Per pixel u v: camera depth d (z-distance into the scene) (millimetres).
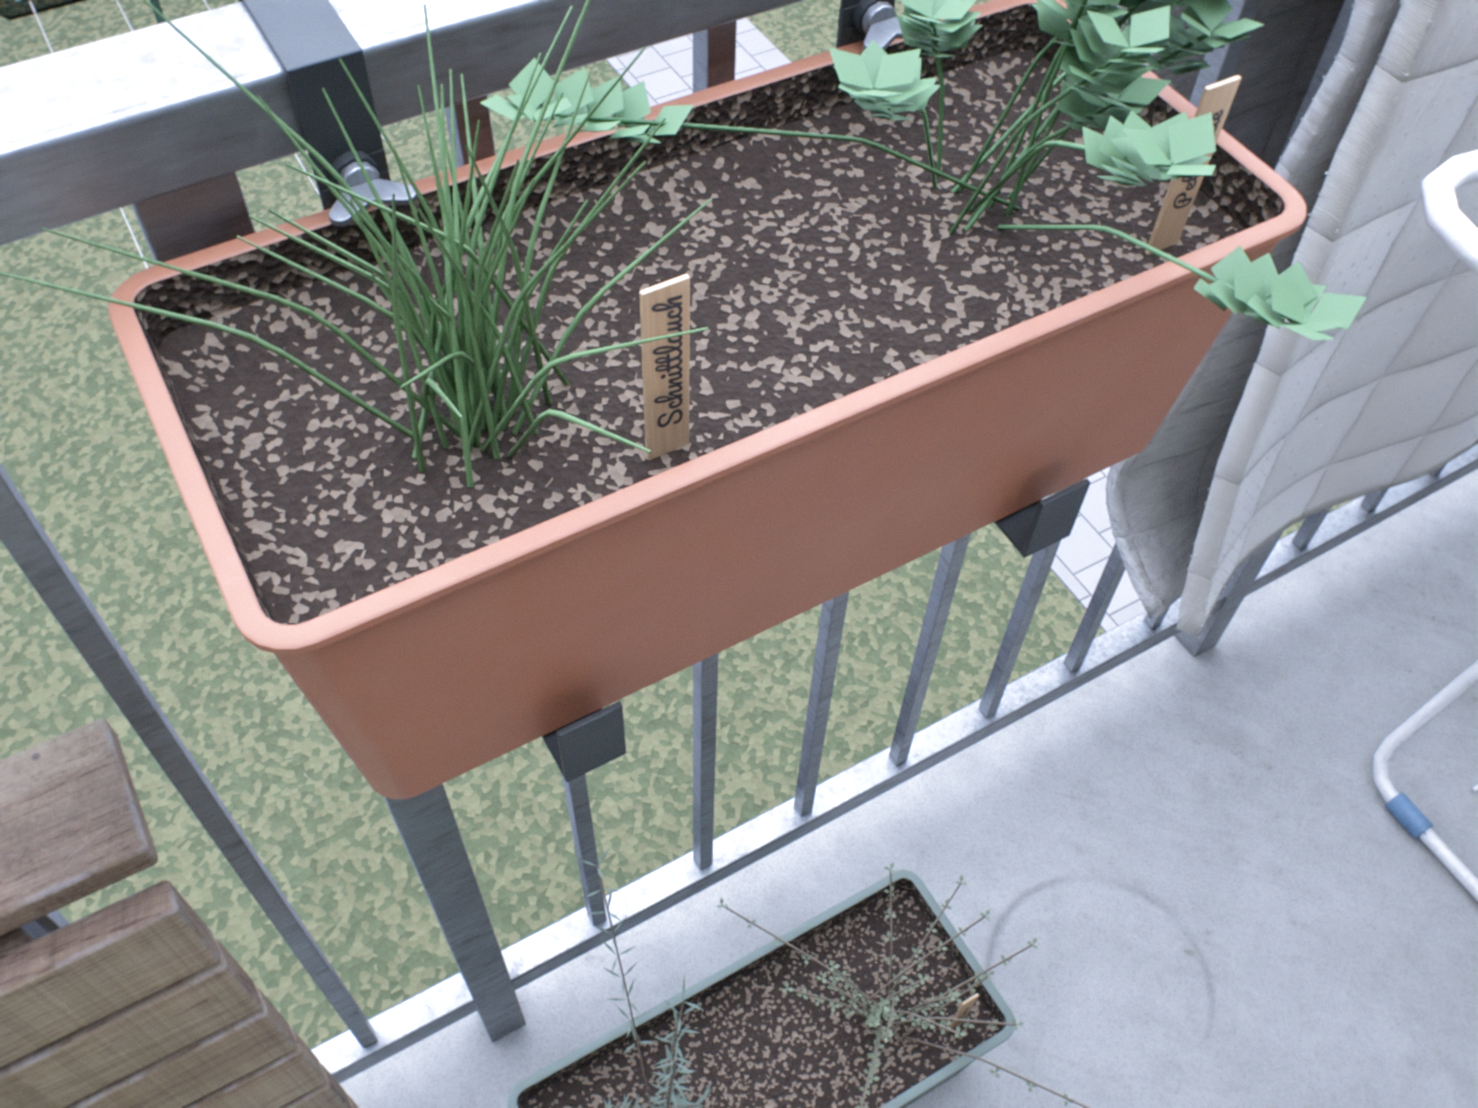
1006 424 496
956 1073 1196
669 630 486
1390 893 1345
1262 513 1011
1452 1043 1254
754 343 474
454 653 416
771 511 452
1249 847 1372
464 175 480
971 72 569
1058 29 445
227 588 371
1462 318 930
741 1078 1107
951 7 476
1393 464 1080
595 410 452
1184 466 1016
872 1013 1093
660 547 431
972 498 536
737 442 409
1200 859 1362
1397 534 1628
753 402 457
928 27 477
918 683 1156
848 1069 1114
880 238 510
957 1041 1129
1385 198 728
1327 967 1296
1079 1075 1229
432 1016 1127
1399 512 1649
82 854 556
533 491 431
